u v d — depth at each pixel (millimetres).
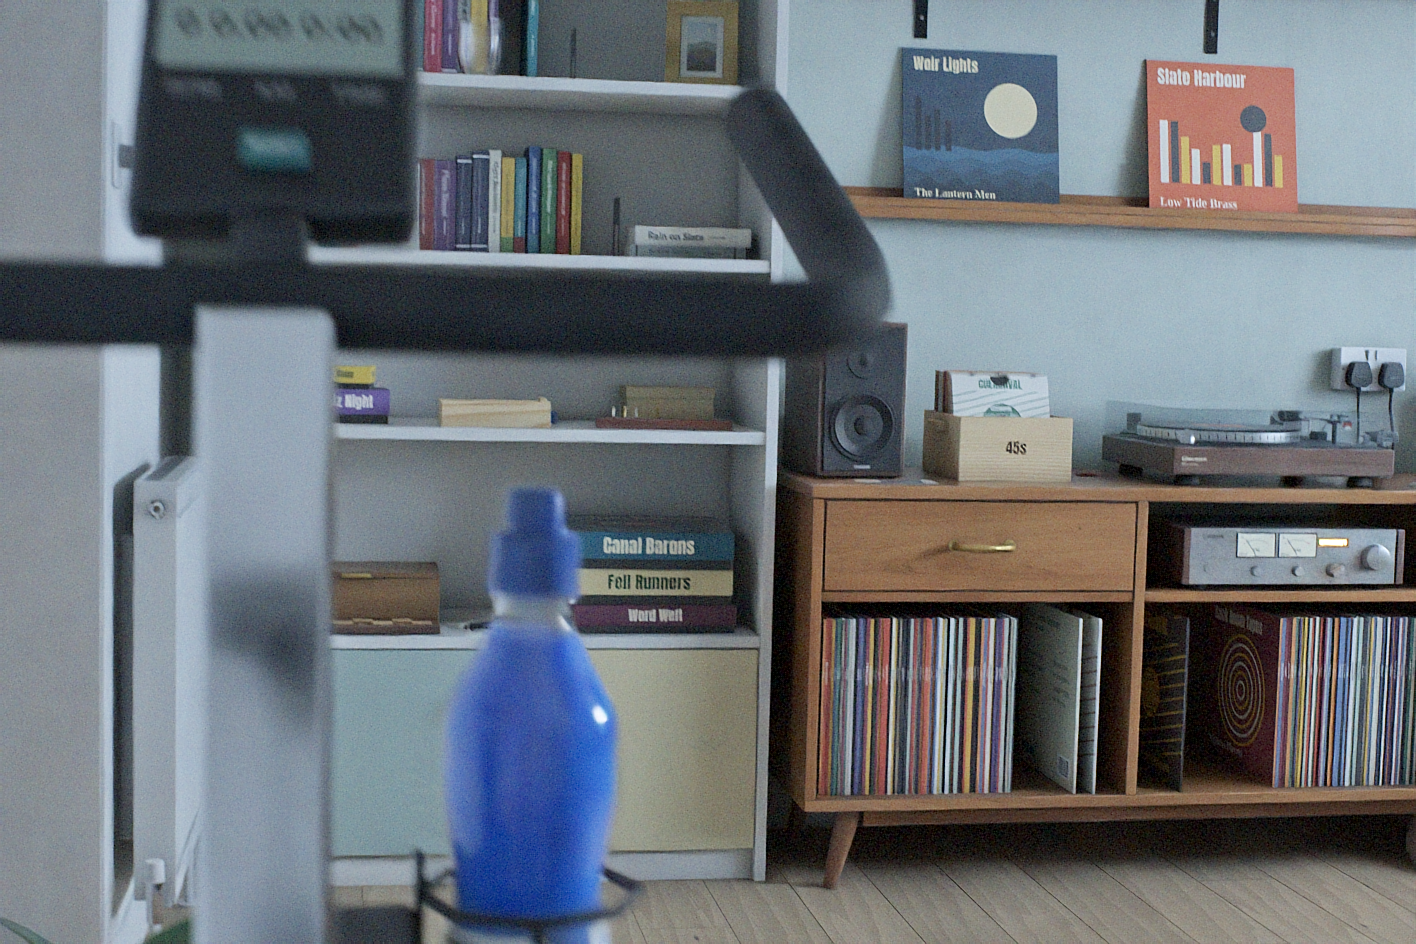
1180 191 3981
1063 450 3644
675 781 3565
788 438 3745
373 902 3409
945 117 3911
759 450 3601
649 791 3558
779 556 3730
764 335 682
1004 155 3925
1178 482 3630
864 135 3913
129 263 654
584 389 3826
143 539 2794
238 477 649
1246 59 4029
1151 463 3691
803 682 3516
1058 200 3937
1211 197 3991
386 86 708
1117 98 3991
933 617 3558
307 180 682
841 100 3900
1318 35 4050
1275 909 3491
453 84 3413
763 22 3612
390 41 718
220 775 655
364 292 660
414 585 3561
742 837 3592
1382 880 3688
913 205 3862
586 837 745
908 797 3540
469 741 738
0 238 2601
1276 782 3679
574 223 3651
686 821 3573
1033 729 3811
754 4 3698
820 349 692
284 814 659
